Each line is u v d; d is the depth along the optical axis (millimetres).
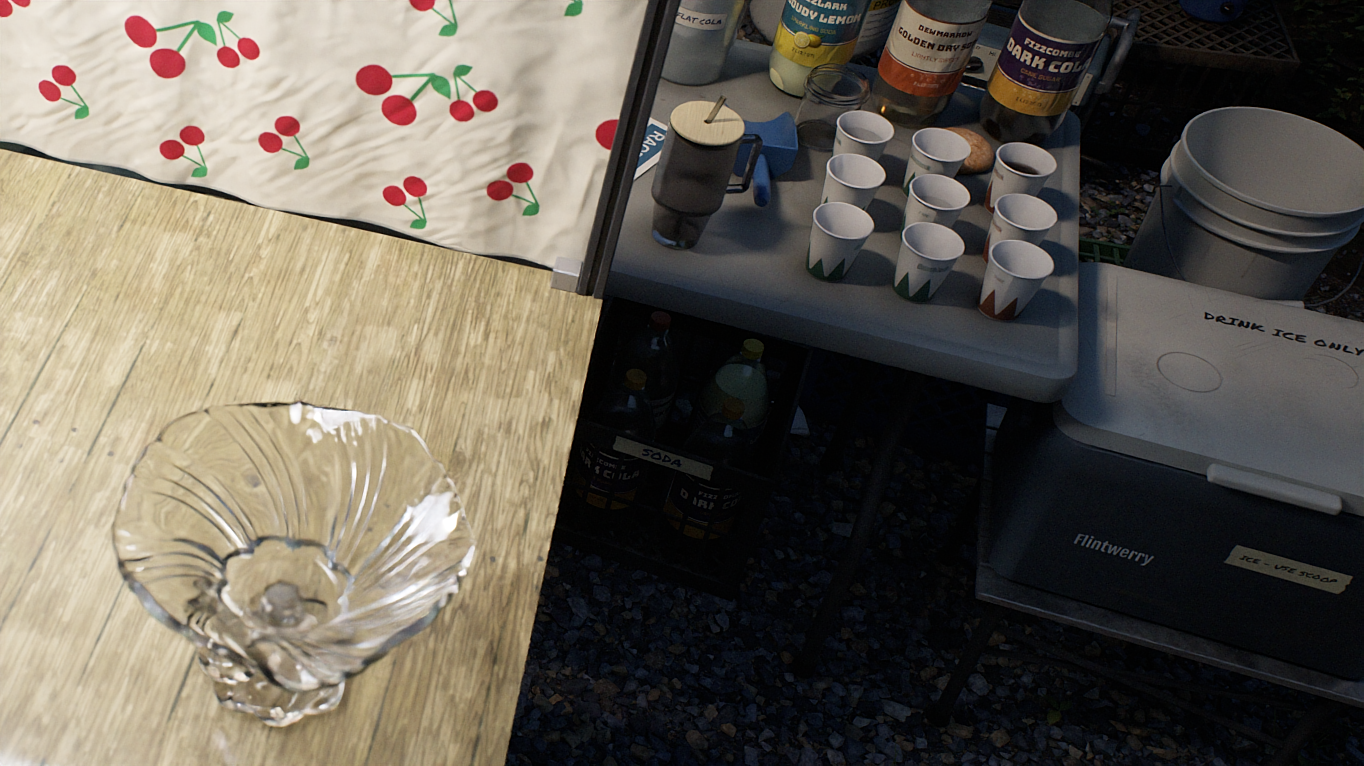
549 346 1927
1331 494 2237
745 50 2684
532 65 1859
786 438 2741
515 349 1920
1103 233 3640
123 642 1599
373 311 1948
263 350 1890
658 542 2925
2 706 1542
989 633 2568
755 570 2921
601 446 2752
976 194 2458
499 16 1826
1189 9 3703
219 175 2070
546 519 1743
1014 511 2447
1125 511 2361
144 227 2025
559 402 1865
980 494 2639
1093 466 2324
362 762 1526
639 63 1781
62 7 1964
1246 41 3659
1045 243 2389
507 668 1609
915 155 2396
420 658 1610
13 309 1909
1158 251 2885
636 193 2410
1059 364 2216
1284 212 2710
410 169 1989
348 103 1952
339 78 1932
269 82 1952
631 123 1837
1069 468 2338
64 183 2073
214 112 2012
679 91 2595
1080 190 3744
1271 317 2436
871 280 2309
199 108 2014
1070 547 2430
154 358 1869
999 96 2510
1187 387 2323
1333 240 2762
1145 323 2410
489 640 1630
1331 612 2365
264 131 1997
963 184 2473
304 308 1944
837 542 2975
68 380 1836
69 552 1670
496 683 1596
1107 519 2379
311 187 2038
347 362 1886
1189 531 2350
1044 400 2222
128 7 1948
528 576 1689
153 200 2062
